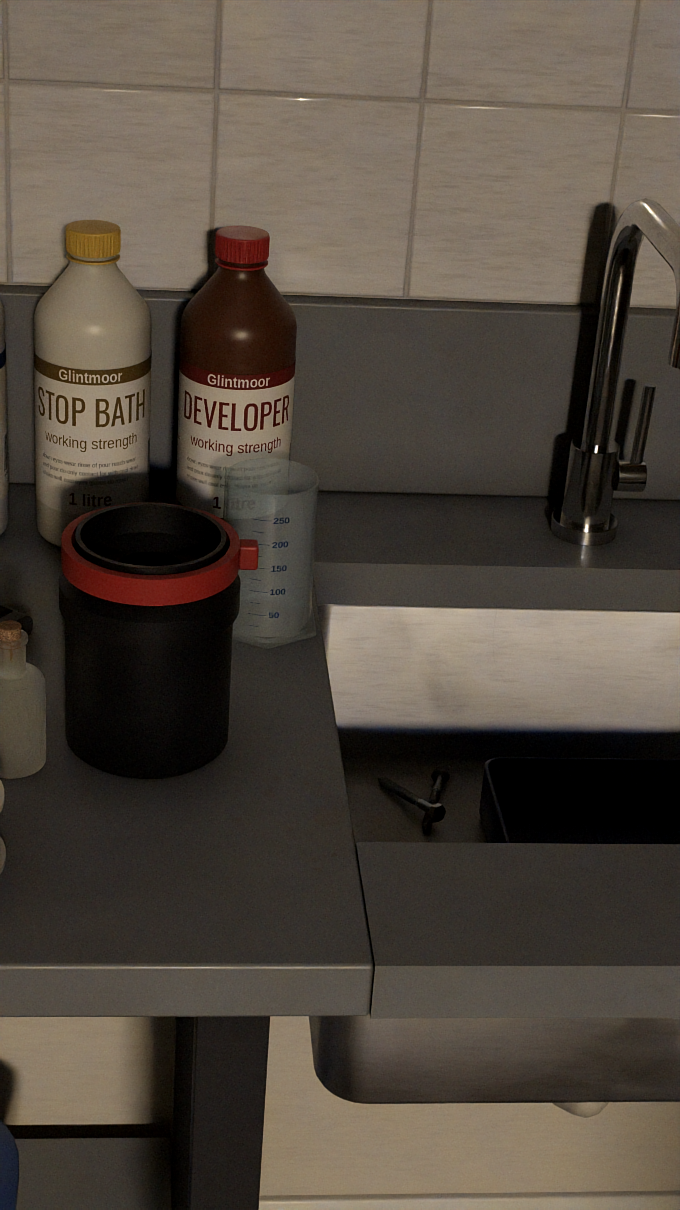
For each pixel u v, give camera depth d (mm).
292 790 1070
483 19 1313
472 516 1437
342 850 1019
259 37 1307
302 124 1338
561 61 1331
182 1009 934
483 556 1373
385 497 1459
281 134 1340
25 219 1355
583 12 1316
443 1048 1088
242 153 1345
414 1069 1094
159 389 1408
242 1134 1017
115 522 1082
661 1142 1853
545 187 1374
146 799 1053
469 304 1405
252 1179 1033
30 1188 1676
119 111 1323
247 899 973
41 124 1323
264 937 945
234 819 1040
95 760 1071
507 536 1407
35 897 963
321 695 1172
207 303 1273
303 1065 1769
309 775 1086
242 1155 1024
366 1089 1098
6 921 944
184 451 1323
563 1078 1106
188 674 1044
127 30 1297
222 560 1032
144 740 1055
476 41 1320
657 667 1411
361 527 1405
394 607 1370
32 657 1192
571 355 1422
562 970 941
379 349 1407
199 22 1298
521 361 1421
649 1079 1112
